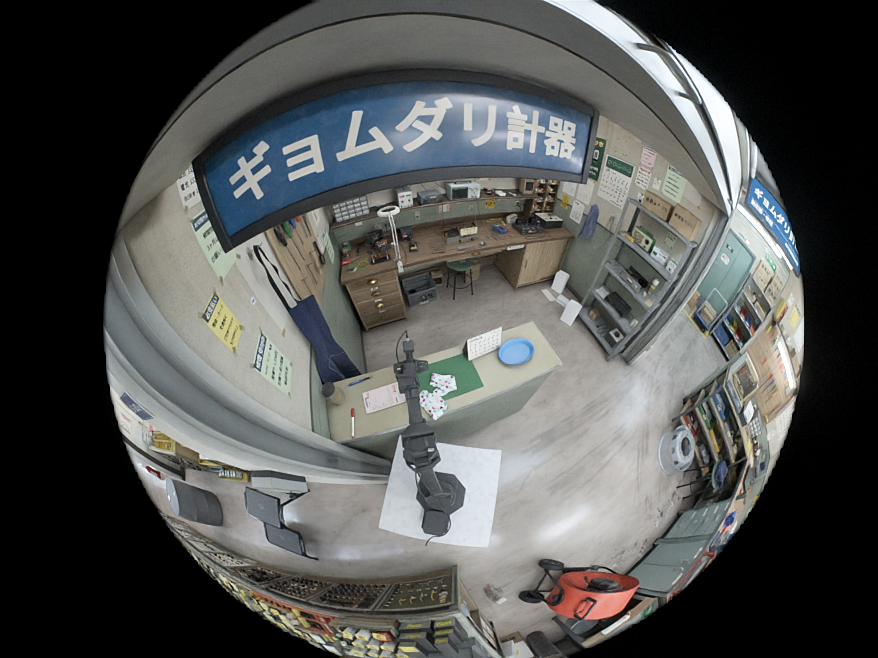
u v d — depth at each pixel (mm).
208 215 170
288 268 790
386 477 1196
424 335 2278
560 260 2617
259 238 561
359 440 873
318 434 695
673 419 1427
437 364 1028
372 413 867
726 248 1521
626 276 1574
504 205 2386
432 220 2248
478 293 2681
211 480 846
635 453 1339
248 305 475
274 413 445
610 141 1240
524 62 132
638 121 203
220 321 328
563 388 1864
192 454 662
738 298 1339
